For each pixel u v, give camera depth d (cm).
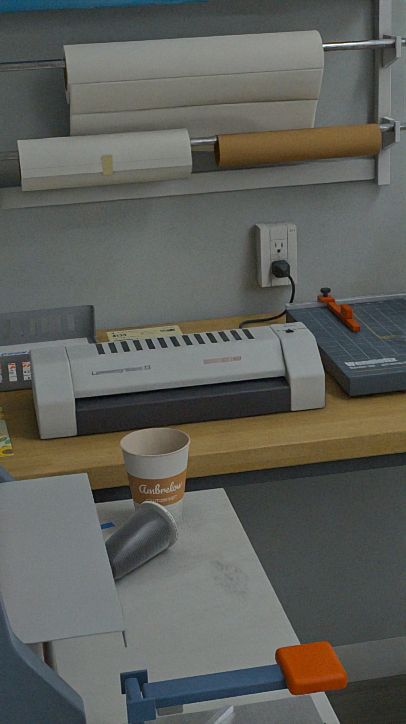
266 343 191.3
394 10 227.4
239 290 239.5
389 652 273.6
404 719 260.5
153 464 150.0
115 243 231.6
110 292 234.5
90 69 207.2
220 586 140.2
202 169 230.2
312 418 187.2
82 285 233.0
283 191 234.6
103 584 119.0
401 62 230.9
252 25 223.2
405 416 186.4
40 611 114.7
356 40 227.9
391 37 221.4
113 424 184.6
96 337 229.9
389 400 193.0
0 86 218.1
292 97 218.6
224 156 218.6
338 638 270.6
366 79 230.7
